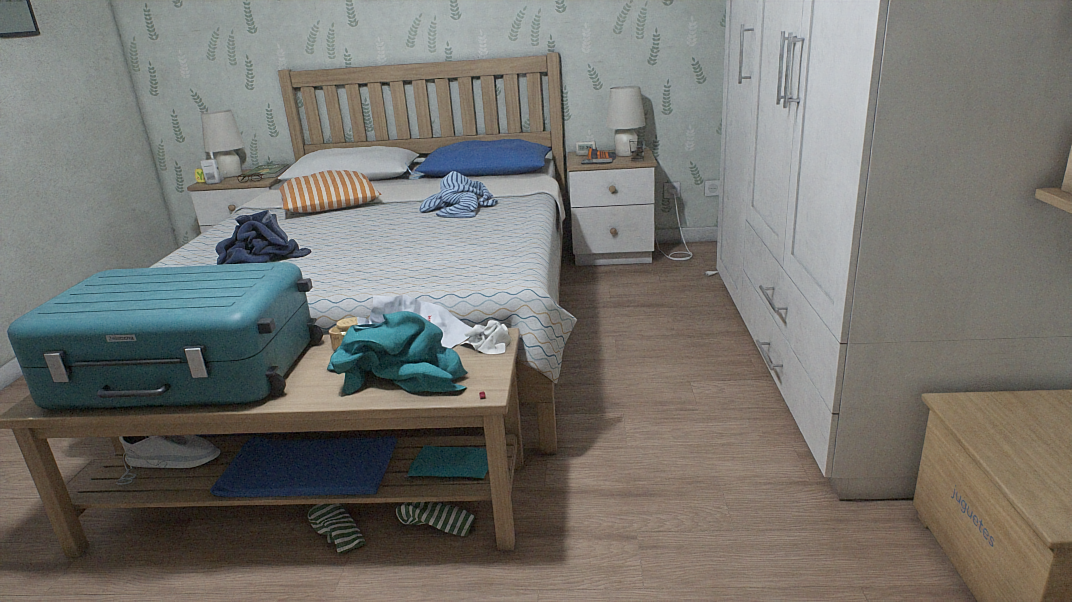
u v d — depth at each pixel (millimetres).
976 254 1641
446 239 2545
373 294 2088
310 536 1943
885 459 1873
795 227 2105
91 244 3434
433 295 2062
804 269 2021
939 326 1717
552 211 2858
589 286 3478
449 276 2197
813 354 1959
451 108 3738
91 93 3476
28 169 3062
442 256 2376
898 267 1663
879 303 1701
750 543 1813
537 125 3744
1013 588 1426
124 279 1899
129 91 3770
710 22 3545
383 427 1724
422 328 1750
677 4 3520
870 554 1753
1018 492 1395
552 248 2537
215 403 1709
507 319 2060
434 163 3425
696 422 2333
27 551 1960
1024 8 1434
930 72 1491
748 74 2616
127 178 3725
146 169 3891
